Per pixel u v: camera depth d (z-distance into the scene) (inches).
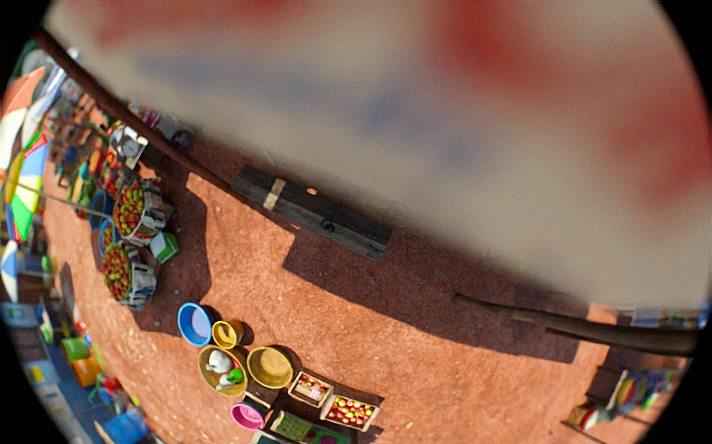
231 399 63.36
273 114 5.56
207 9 2.25
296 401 65.47
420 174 5.31
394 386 68.14
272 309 76.02
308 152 7.20
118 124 63.51
